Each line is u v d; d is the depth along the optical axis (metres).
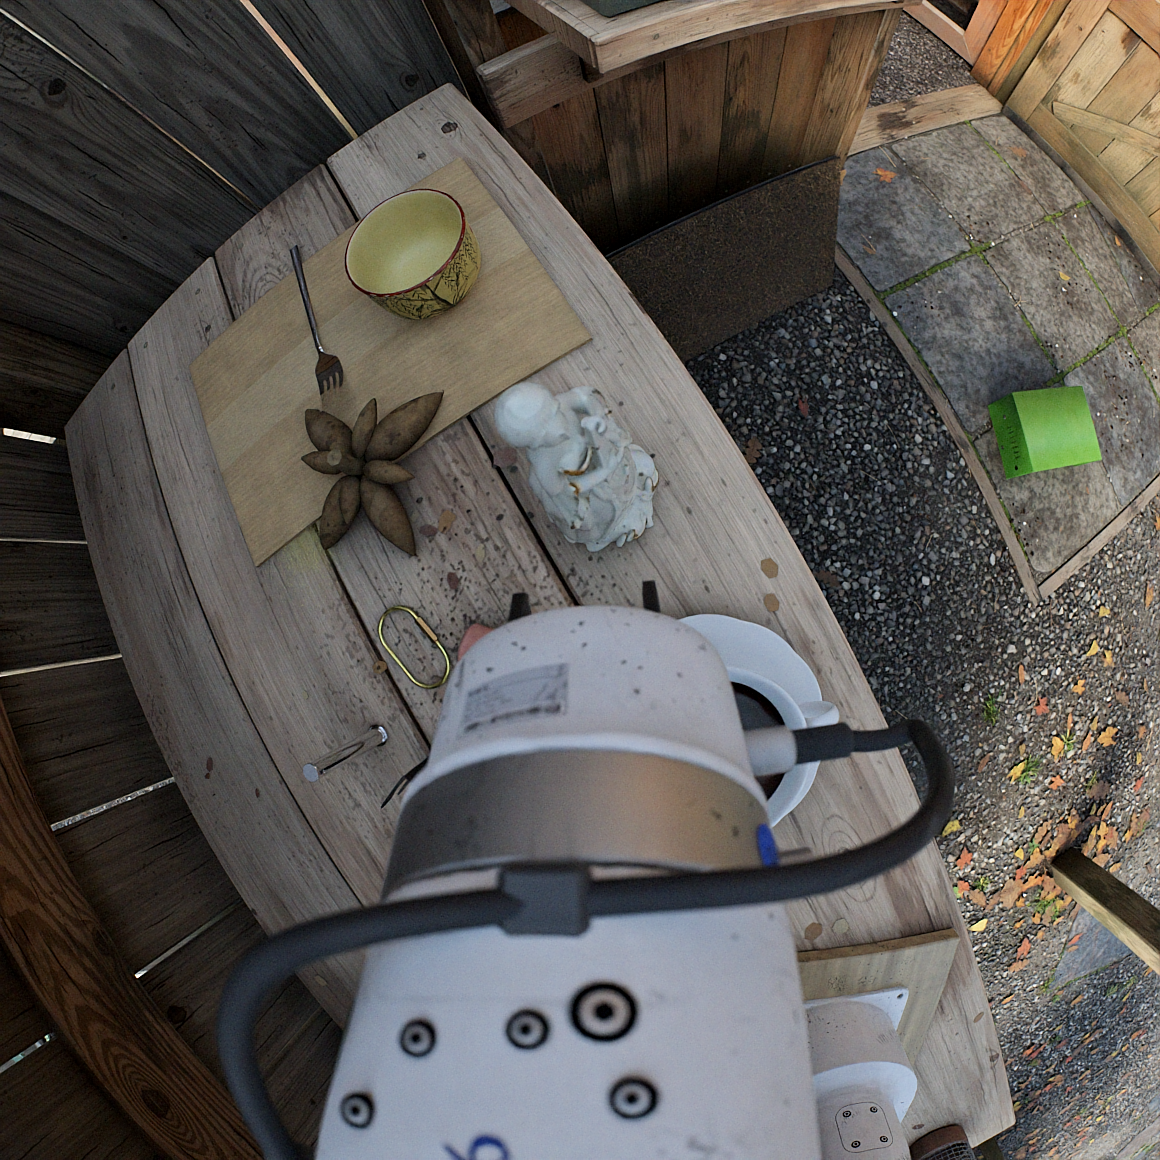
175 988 0.306
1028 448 0.946
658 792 0.080
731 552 0.337
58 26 0.120
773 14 0.246
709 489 0.338
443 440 0.363
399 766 0.373
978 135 1.015
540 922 0.060
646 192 0.987
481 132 0.355
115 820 0.356
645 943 0.060
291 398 0.376
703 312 1.045
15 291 0.305
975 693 1.092
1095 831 1.022
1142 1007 0.926
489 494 0.359
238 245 0.391
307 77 0.924
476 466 0.360
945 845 1.103
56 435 0.450
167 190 0.354
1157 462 0.969
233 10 0.219
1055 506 1.041
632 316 0.342
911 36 1.014
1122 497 1.000
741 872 0.062
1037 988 1.038
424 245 0.348
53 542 0.417
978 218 1.037
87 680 0.399
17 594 0.348
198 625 0.399
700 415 0.338
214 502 0.394
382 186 0.368
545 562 0.355
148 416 0.407
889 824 0.324
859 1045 0.256
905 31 1.015
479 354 0.353
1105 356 0.989
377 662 0.372
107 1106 0.170
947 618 1.104
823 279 1.083
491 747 0.089
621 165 0.868
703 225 0.830
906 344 1.092
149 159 0.307
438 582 0.365
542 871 0.064
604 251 1.147
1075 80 0.650
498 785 0.082
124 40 0.178
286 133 0.385
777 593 0.334
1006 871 1.073
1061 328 1.013
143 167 0.310
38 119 0.181
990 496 1.071
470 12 0.300
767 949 0.066
